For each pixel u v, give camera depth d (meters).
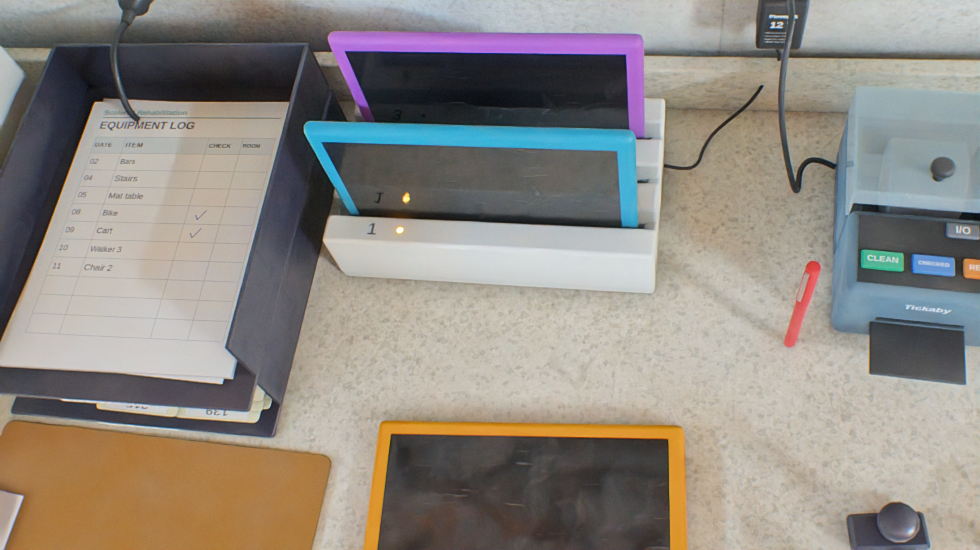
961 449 0.744
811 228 0.851
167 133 0.913
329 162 0.769
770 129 0.906
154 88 0.947
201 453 0.829
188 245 0.849
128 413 0.856
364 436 0.818
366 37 0.770
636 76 0.763
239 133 0.901
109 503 0.819
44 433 0.860
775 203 0.868
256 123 0.904
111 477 0.830
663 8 0.859
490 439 0.788
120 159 0.907
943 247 0.733
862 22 0.842
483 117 0.841
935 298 0.719
